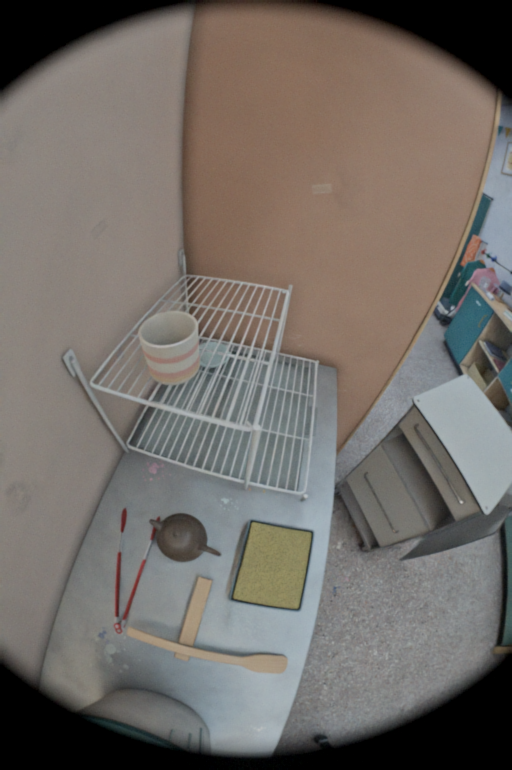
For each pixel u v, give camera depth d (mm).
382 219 497
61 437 362
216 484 569
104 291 408
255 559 431
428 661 528
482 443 590
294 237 595
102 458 502
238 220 591
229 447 603
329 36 169
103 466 508
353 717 352
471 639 532
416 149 338
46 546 304
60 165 199
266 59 252
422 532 685
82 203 275
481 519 586
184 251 685
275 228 588
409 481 782
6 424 239
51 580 296
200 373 801
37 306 265
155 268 563
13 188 151
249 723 163
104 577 376
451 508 570
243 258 670
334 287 670
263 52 237
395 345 749
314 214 537
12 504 240
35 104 97
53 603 281
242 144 438
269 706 201
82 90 139
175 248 629
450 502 576
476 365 1991
